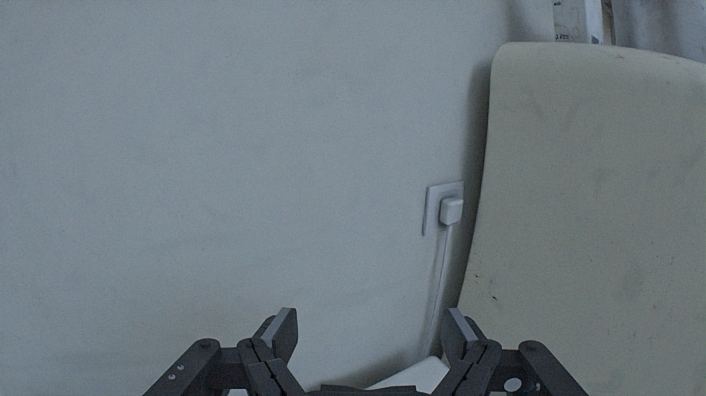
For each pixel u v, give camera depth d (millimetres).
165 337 301
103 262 240
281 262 354
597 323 252
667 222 168
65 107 176
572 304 291
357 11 296
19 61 122
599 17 266
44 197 184
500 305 411
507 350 95
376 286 449
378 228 412
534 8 449
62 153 187
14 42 108
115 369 270
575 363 277
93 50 175
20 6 94
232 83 262
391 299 478
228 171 289
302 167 329
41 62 142
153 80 221
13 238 163
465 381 69
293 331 136
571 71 252
